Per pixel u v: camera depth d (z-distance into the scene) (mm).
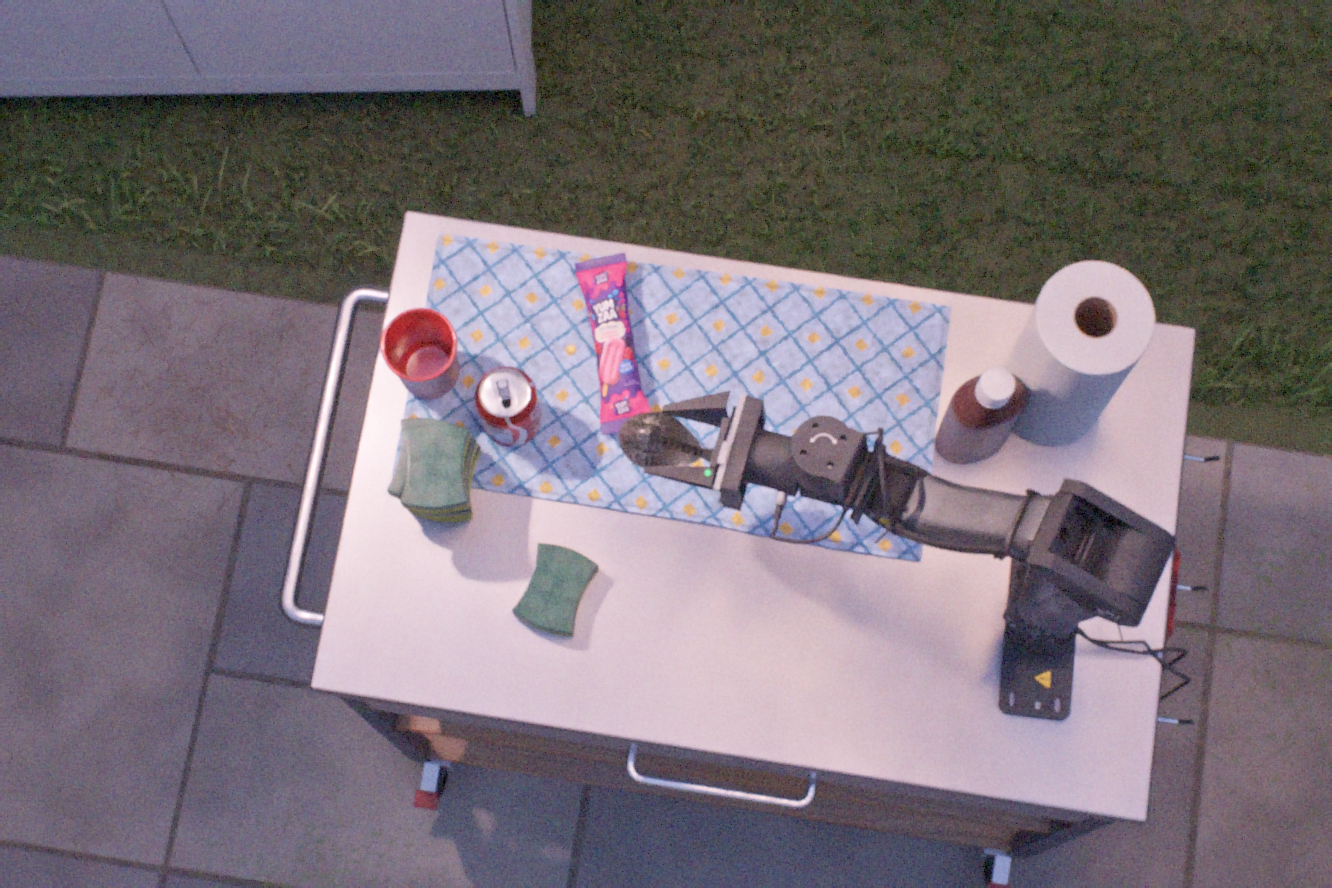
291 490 3270
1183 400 2363
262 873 3125
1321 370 3292
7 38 3125
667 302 2392
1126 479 2340
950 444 2286
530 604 2283
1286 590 3218
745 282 2398
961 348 2380
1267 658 3192
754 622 2304
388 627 2306
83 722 3184
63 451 3292
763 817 3140
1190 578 3224
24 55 3182
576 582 2289
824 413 2358
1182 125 3406
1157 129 3383
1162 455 2347
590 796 3150
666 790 2988
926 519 2021
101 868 3129
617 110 3404
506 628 2305
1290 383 3275
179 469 3283
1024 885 3112
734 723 2277
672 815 3142
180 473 3280
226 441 3291
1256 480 3261
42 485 3277
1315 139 3389
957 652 2294
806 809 2979
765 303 2391
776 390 2365
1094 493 1900
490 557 2325
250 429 3296
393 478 2260
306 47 3165
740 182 3378
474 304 2394
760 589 2313
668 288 2397
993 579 2314
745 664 2293
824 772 2268
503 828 3138
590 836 3135
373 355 3324
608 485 2340
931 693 2283
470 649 2299
